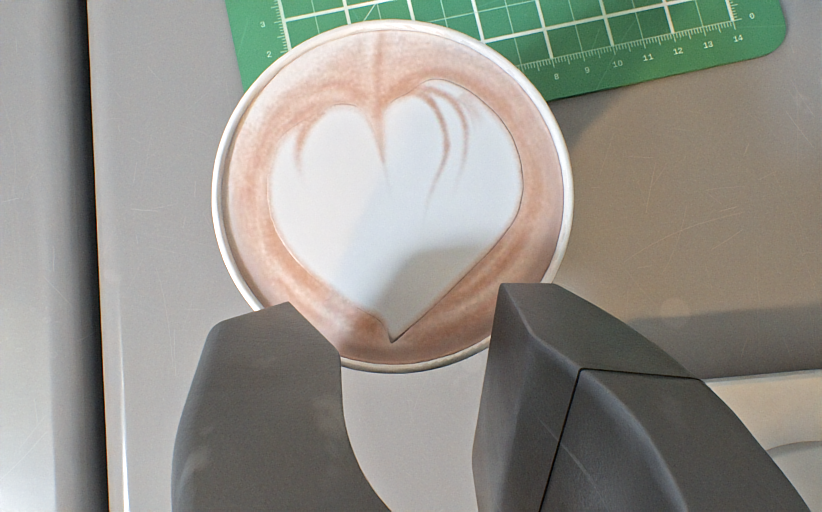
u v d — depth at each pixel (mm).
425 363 160
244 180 166
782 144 268
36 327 253
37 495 246
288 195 165
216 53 266
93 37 268
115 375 253
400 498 249
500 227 166
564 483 122
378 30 171
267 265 164
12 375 251
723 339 259
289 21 266
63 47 269
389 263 164
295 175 166
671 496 89
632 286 260
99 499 257
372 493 84
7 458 247
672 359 114
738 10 271
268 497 84
